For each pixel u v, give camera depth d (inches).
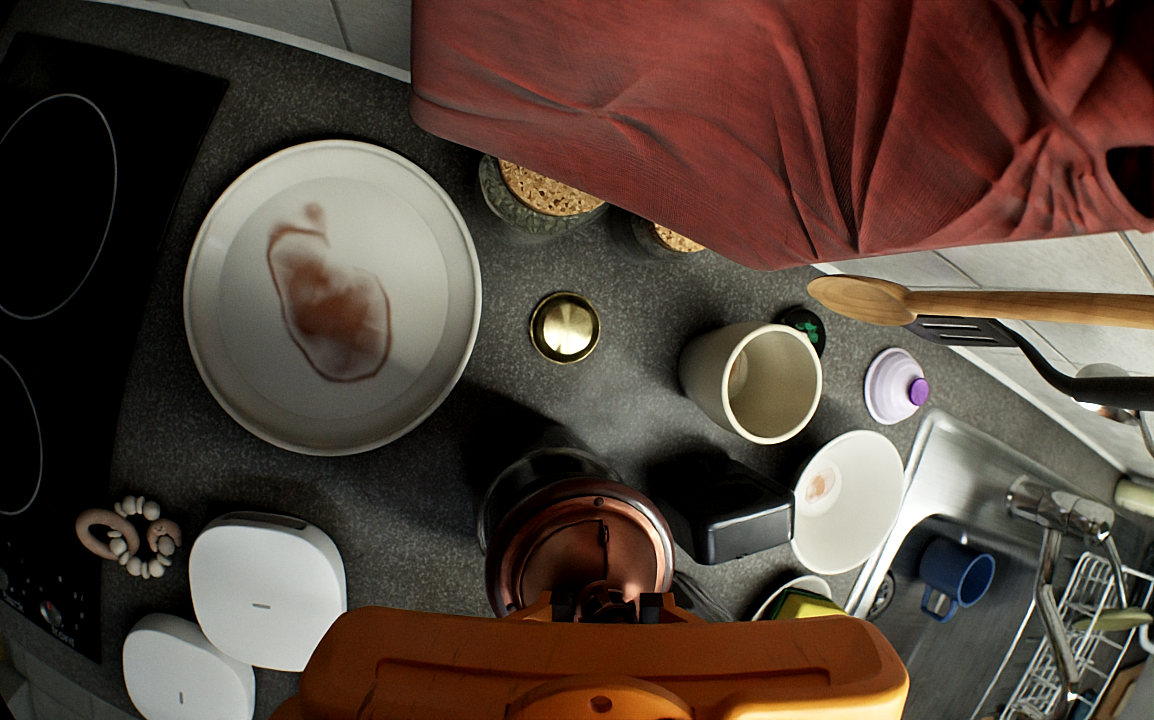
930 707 27.64
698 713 5.75
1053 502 19.62
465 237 15.08
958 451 21.02
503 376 16.54
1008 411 21.82
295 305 14.77
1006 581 26.87
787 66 5.35
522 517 11.00
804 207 7.43
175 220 13.81
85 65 11.96
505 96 6.78
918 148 4.77
